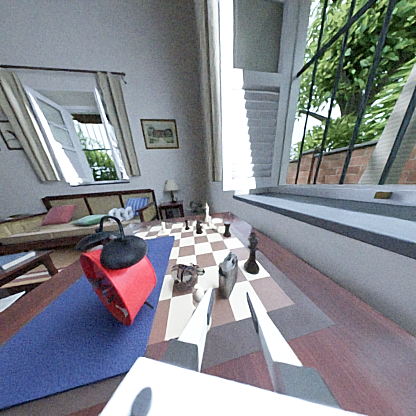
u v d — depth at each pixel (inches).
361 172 98.80
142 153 72.97
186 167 80.31
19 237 50.65
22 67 50.85
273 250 10.79
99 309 6.39
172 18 57.95
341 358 4.18
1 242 50.13
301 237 13.61
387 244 7.14
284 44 21.62
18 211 69.77
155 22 57.28
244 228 16.16
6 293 31.45
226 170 26.63
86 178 78.68
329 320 5.29
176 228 17.90
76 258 54.59
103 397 3.72
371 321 5.15
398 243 6.74
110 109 59.62
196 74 66.35
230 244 12.30
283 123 25.88
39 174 62.14
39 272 46.21
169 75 64.29
